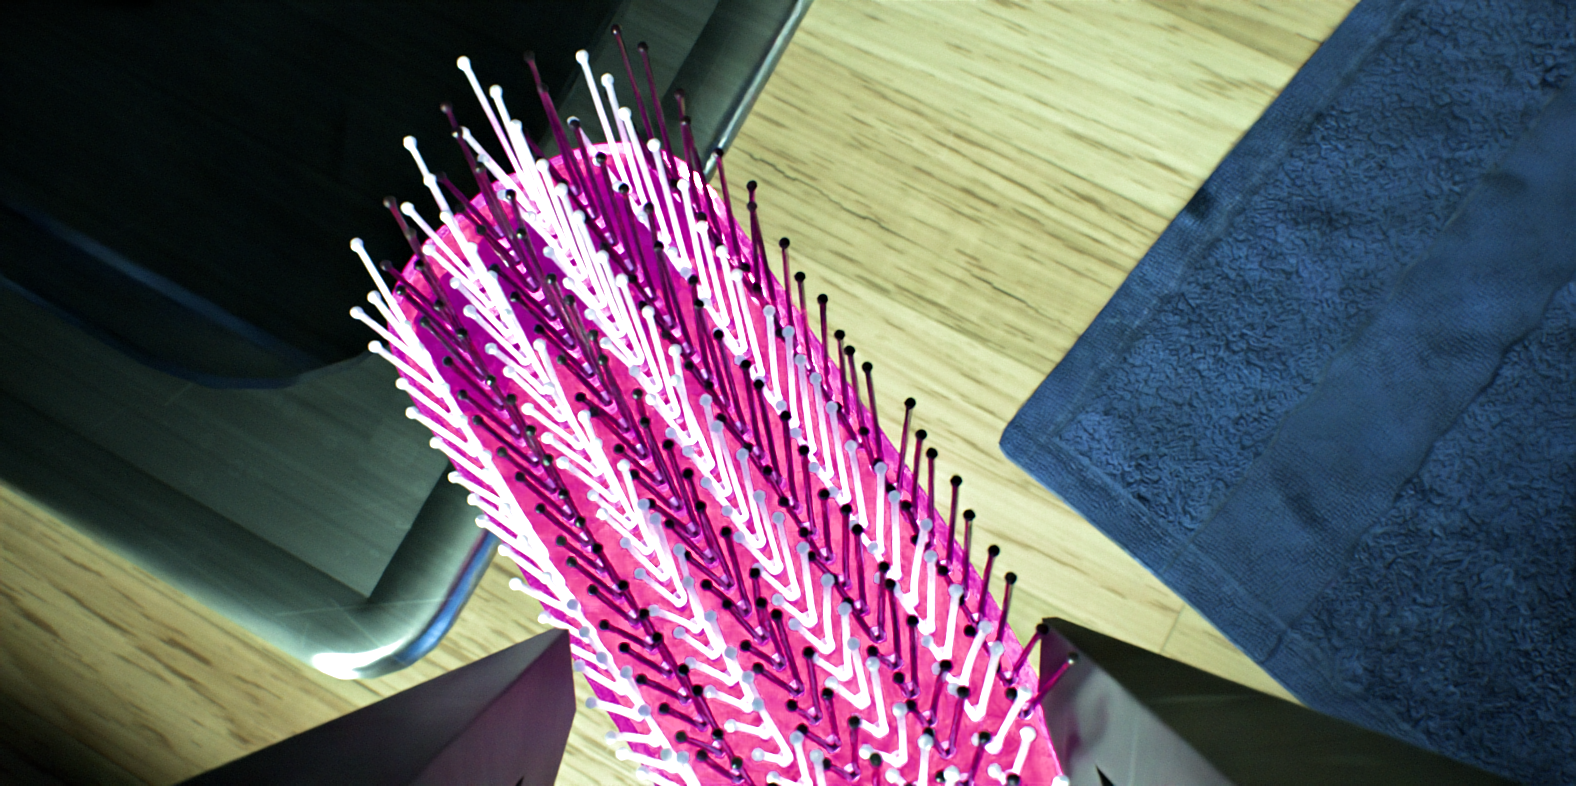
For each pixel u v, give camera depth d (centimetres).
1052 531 28.5
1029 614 28.2
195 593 29.3
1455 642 27.1
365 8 50.8
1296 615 27.4
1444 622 27.2
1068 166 30.0
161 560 29.3
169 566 29.3
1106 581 28.2
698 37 31.0
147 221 49.7
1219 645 27.8
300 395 30.0
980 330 29.5
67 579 29.8
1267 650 27.4
